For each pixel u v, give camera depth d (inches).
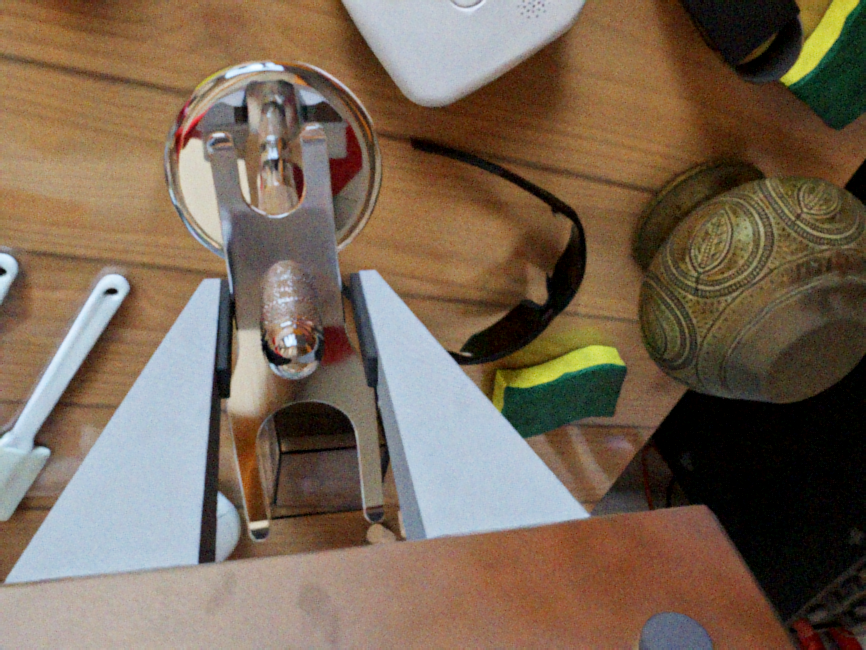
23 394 20.91
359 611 2.68
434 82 16.46
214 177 5.83
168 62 16.00
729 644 2.63
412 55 15.91
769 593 67.03
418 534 4.38
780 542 66.53
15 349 19.83
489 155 19.75
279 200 8.51
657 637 2.56
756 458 69.64
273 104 10.01
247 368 6.55
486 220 21.17
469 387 5.30
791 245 18.31
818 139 22.48
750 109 21.03
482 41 16.09
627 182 21.62
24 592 2.67
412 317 6.10
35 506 24.07
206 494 4.46
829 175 23.63
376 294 6.41
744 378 19.54
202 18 15.59
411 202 20.09
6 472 22.17
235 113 9.96
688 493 76.64
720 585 2.84
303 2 15.92
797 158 22.77
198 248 19.28
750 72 19.25
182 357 5.49
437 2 15.25
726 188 21.75
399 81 16.34
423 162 19.36
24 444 21.70
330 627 2.62
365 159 10.55
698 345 19.65
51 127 16.23
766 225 18.44
